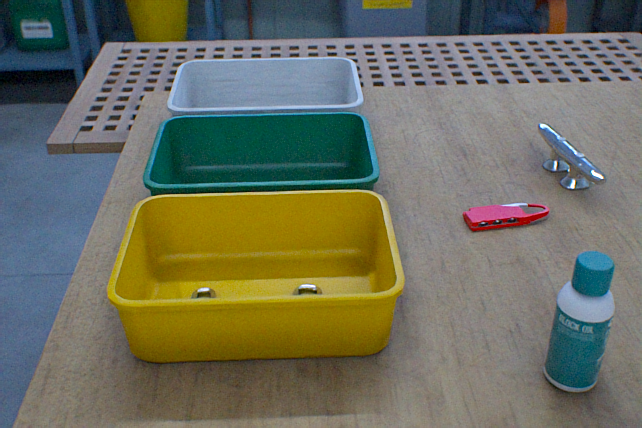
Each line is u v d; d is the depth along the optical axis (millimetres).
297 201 697
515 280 695
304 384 584
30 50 3156
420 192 833
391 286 607
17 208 2469
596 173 793
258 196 693
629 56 1585
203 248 716
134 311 559
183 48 1647
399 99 1052
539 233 762
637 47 1630
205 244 714
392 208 805
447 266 714
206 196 691
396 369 597
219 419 554
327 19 3481
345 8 3093
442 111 1017
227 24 3474
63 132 1287
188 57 1596
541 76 1494
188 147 855
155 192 716
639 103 1035
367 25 3125
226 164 867
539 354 611
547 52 1609
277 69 997
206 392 577
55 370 598
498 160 896
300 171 867
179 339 583
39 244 2289
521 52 1611
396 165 887
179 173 858
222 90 1007
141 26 3105
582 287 529
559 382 570
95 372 596
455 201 816
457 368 597
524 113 1010
